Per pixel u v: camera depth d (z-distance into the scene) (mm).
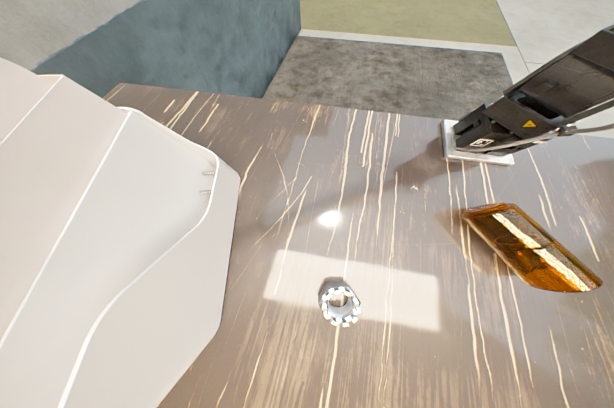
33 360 95
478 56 1958
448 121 346
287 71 1845
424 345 205
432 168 310
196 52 858
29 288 97
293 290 229
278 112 371
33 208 100
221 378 193
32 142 101
